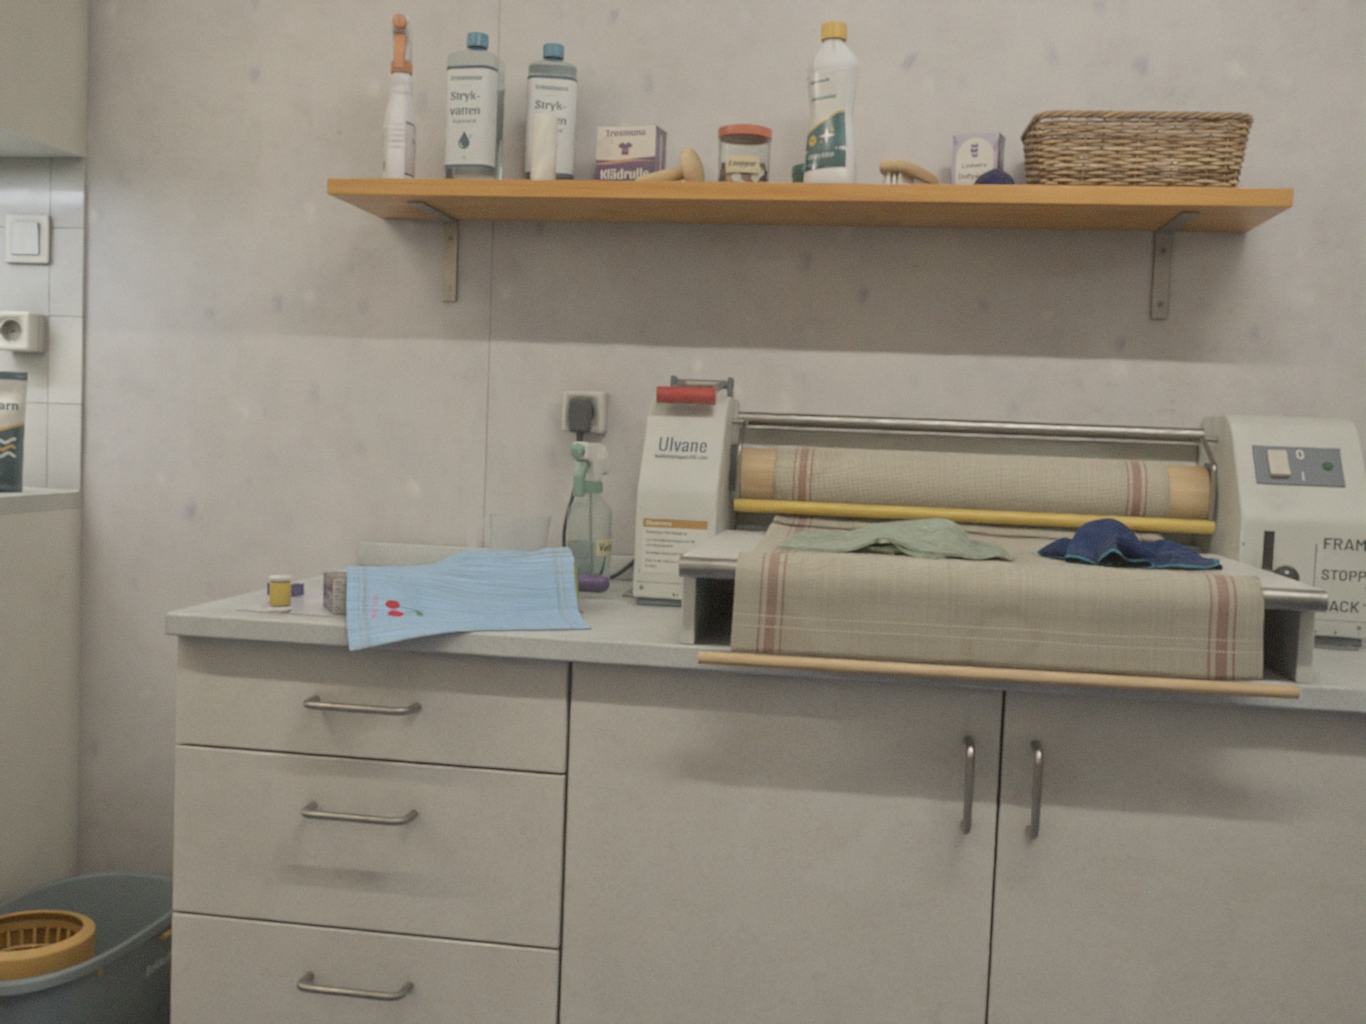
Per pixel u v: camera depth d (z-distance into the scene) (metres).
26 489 2.249
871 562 1.427
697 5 2.056
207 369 2.208
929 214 1.902
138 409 2.230
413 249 2.144
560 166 1.997
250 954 1.611
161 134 2.199
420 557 2.152
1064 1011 1.468
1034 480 1.827
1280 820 1.424
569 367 2.115
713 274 2.074
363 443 2.173
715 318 2.077
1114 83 1.970
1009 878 1.470
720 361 2.079
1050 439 1.960
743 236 2.064
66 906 2.153
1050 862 1.463
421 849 1.572
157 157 2.202
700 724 1.514
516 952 1.560
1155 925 1.449
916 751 1.479
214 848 1.611
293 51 2.158
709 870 1.521
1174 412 1.981
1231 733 1.427
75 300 2.228
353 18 2.140
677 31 2.063
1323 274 1.940
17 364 2.250
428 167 2.134
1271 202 1.739
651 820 1.528
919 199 1.807
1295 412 1.956
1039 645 1.390
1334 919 1.421
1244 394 1.965
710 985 1.527
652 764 1.524
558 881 1.548
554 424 2.124
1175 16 1.953
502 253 2.122
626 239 2.091
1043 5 1.980
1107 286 1.986
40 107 2.093
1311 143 1.934
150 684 2.251
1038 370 2.007
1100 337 1.991
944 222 1.966
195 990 1.625
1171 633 1.370
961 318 2.021
